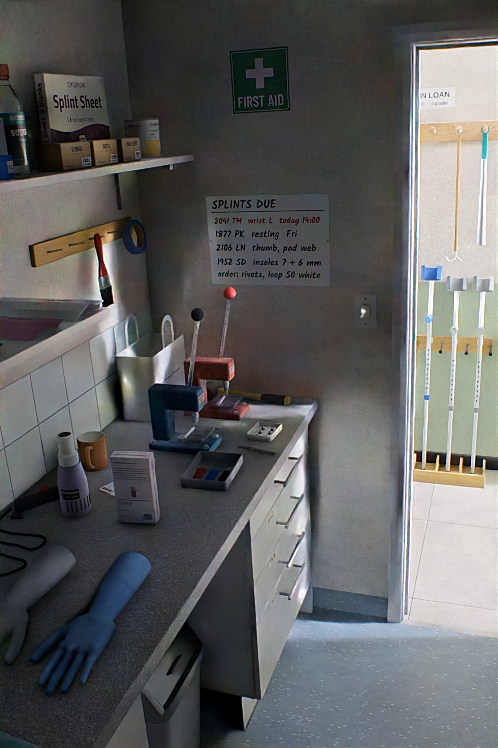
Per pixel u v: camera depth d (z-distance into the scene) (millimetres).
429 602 2754
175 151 2321
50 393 1984
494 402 3634
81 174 1645
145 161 1941
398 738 2142
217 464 1989
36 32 1818
